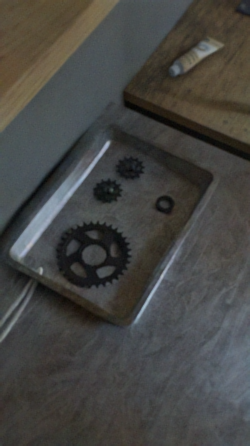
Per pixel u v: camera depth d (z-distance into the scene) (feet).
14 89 0.933
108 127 3.139
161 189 3.047
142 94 3.517
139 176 3.075
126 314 2.635
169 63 3.674
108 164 3.139
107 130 3.147
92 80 3.030
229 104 3.478
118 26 3.022
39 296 2.694
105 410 2.407
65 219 2.928
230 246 2.867
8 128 2.432
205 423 2.386
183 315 2.651
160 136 3.277
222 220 2.955
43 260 2.790
